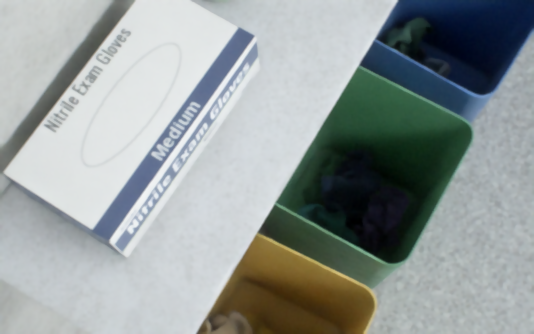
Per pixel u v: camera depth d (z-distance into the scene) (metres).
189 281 0.771
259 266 1.773
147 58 0.762
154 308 0.764
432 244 2.014
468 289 1.978
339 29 0.850
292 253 1.518
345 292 1.597
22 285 0.774
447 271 1.993
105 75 0.758
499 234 2.018
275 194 0.796
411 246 1.571
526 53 2.168
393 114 1.724
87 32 0.798
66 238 0.787
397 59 1.655
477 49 2.071
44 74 0.763
